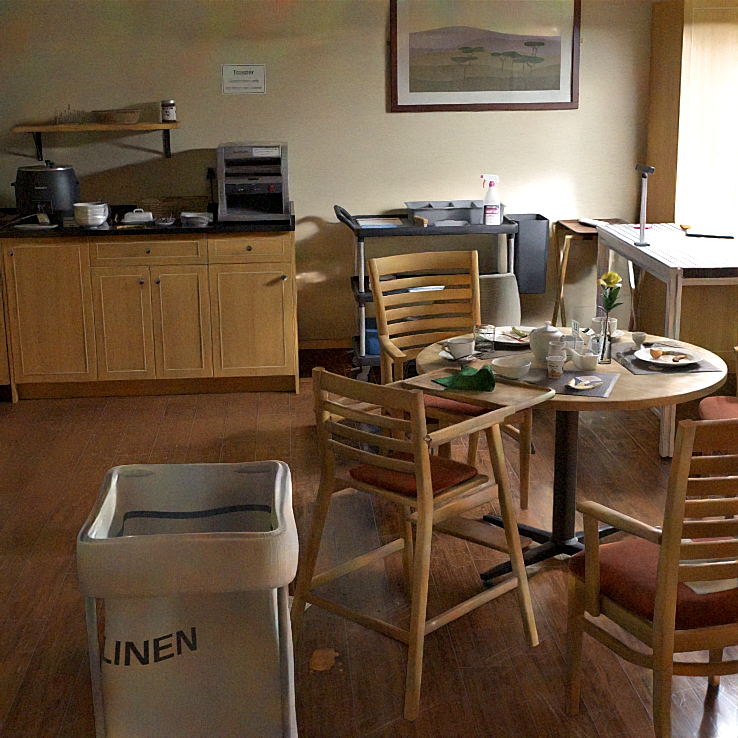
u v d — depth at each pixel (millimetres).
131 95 6560
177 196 6640
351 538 4461
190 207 6403
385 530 4531
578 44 6630
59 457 5422
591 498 4824
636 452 5372
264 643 2451
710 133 6277
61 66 6498
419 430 3155
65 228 6161
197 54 6531
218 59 6546
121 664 2413
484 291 5091
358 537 4469
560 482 4175
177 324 6259
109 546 2345
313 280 6881
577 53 6642
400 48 6588
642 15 6643
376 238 6847
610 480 5024
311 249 6836
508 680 3427
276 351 6331
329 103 6644
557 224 6898
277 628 2599
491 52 6626
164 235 6142
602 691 3359
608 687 3380
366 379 6491
